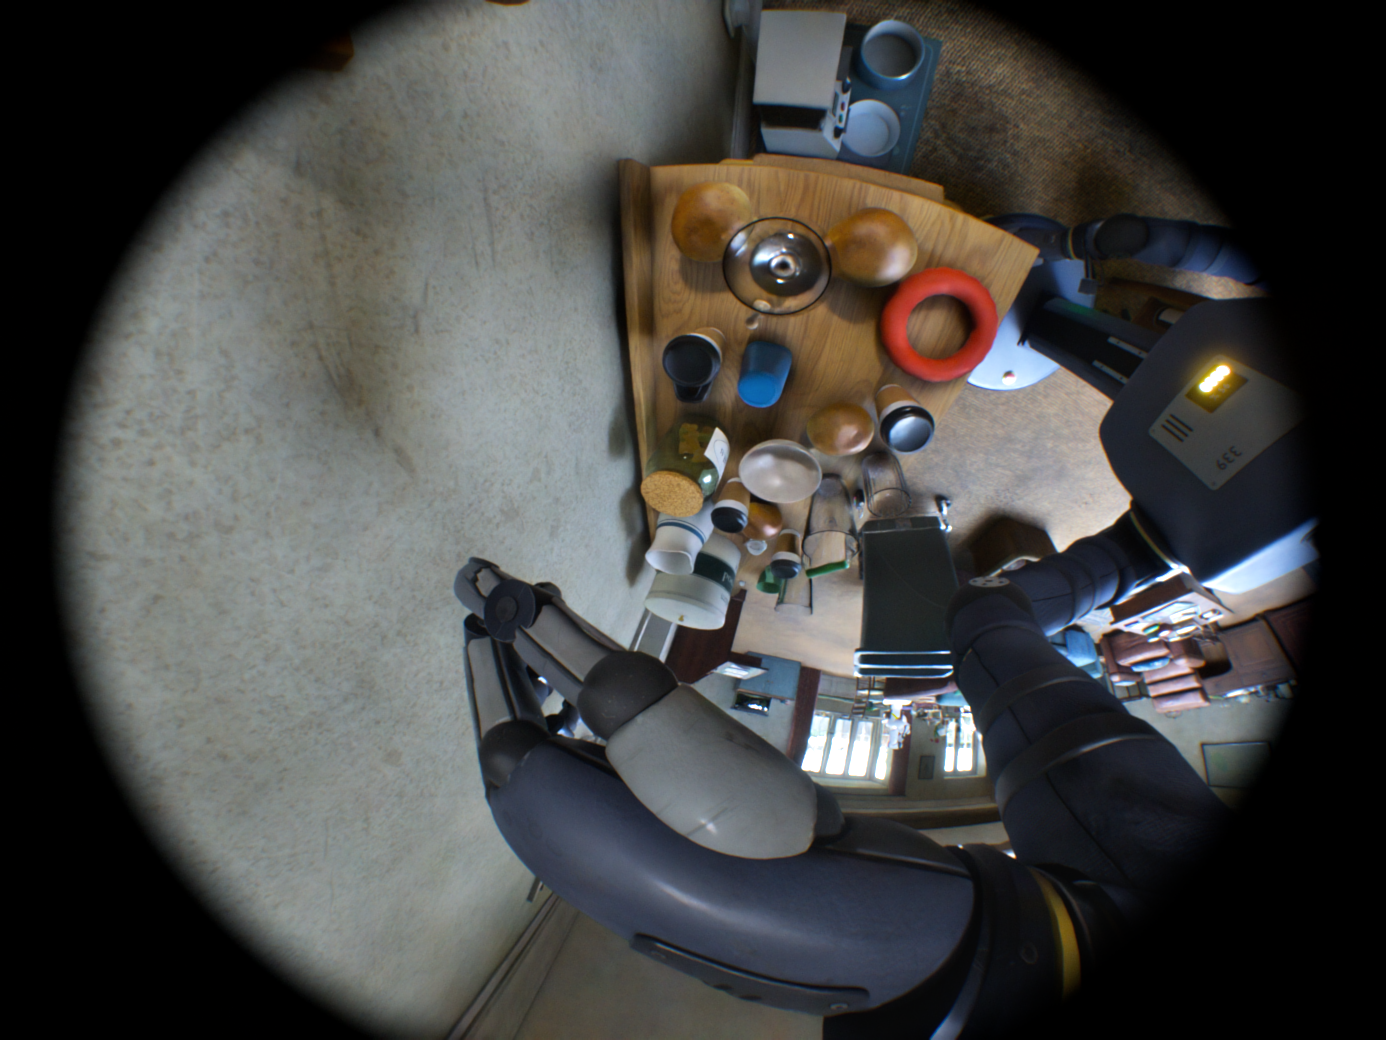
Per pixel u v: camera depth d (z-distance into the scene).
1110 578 0.147
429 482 0.163
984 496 1.111
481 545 0.231
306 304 0.051
